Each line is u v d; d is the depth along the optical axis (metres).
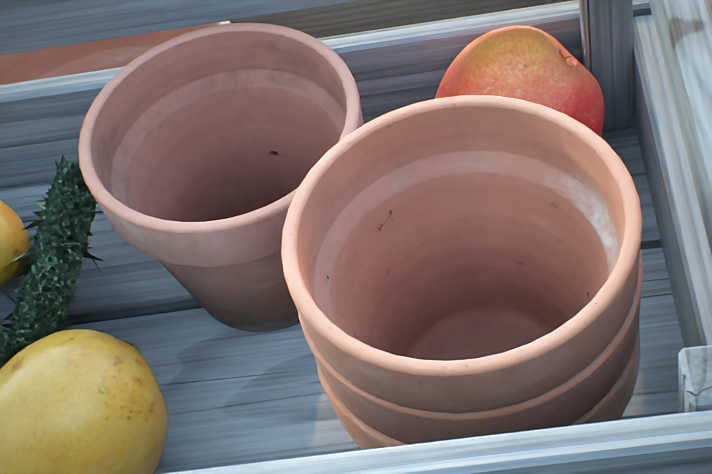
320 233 0.475
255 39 0.592
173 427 0.591
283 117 0.613
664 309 0.587
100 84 0.644
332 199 0.478
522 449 0.392
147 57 0.588
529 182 0.488
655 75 0.597
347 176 0.479
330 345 0.430
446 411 0.431
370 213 0.491
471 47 0.605
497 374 0.414
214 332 0.618
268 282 0.570
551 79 0.583
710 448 0.386
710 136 0.449
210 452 0.581
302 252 0.458
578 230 0.481
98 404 0.525
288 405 0.588
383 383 0.428
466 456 0.394
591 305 0.418
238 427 0.586
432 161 0.493
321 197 0.471
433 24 0.632
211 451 0.581
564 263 0.497
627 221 0.435
